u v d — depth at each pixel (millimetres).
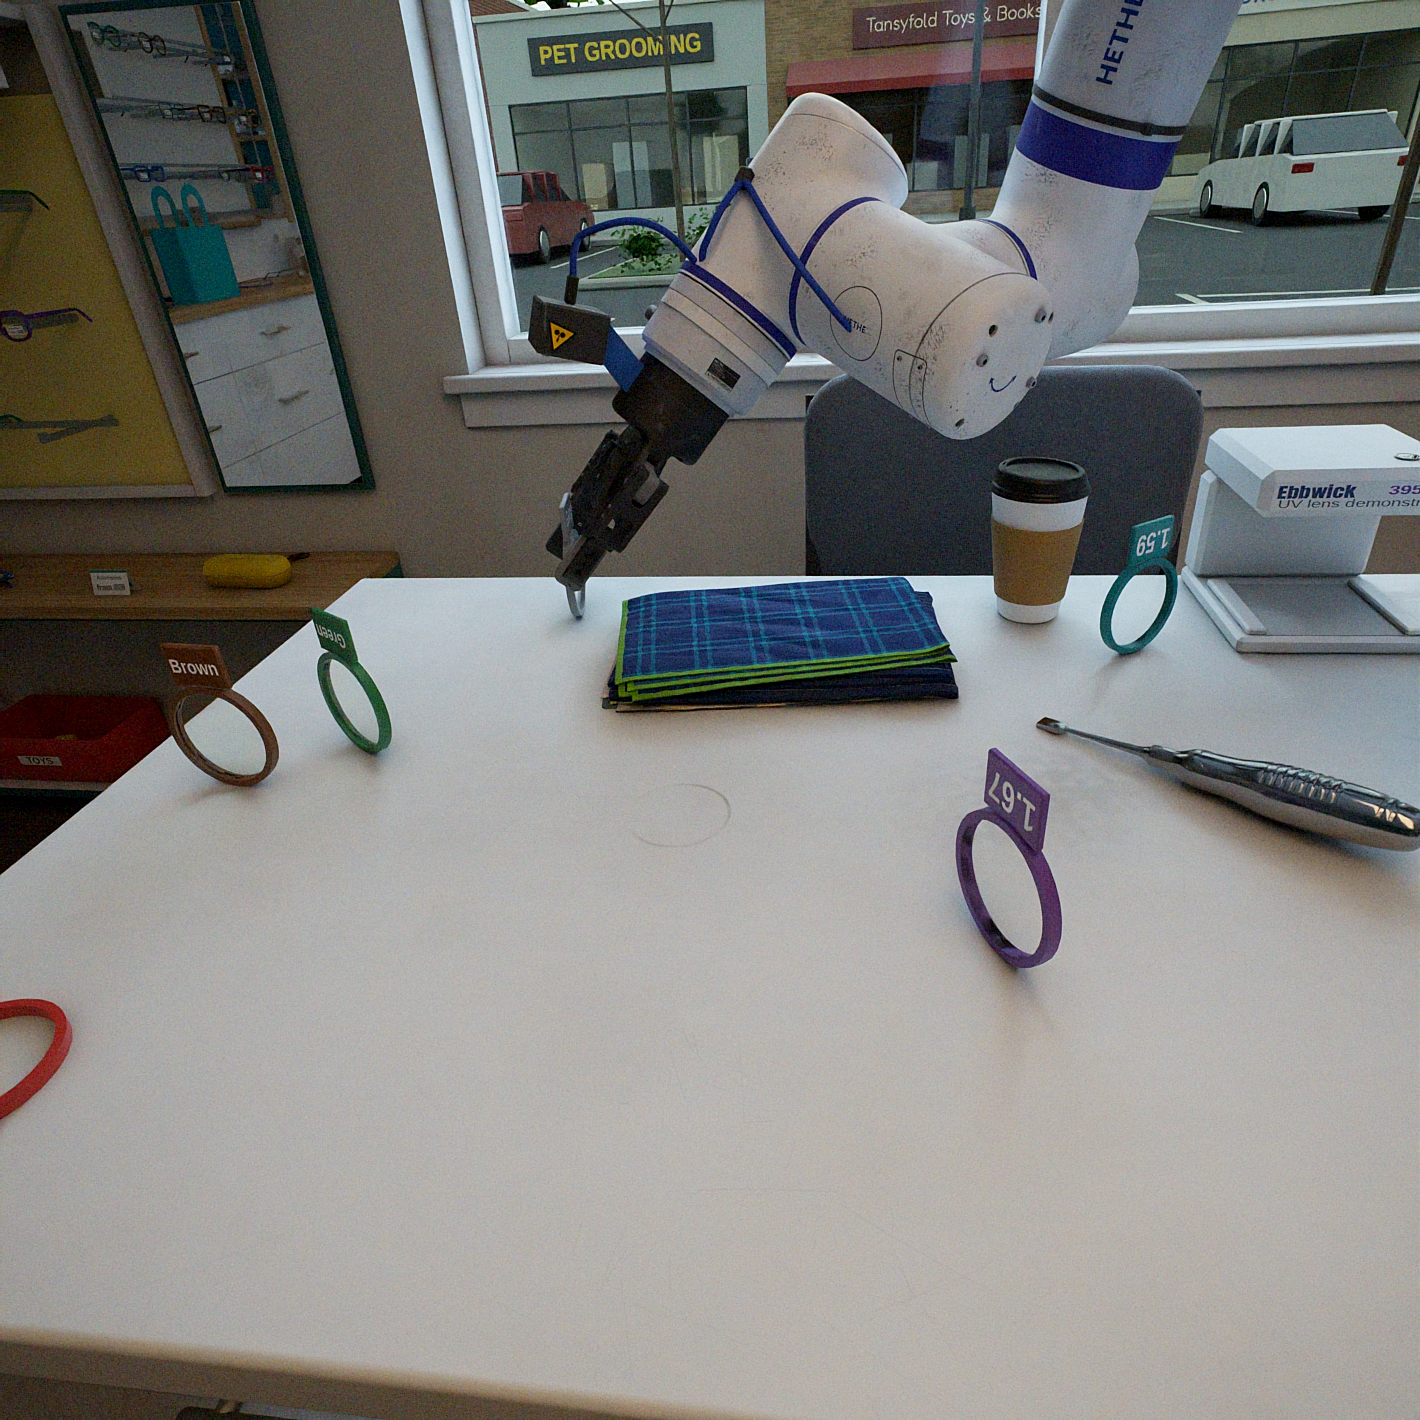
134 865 475
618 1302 276
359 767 546
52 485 1676
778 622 642
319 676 557
